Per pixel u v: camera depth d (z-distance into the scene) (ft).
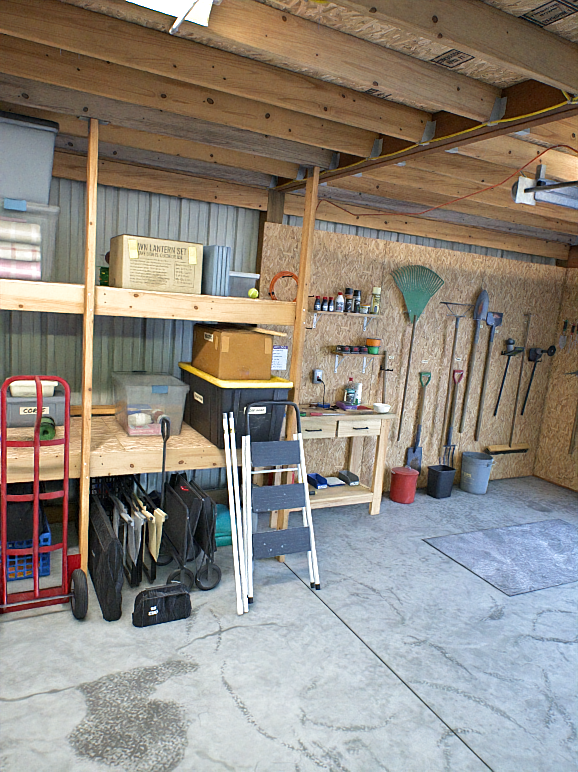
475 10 5.536
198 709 7.960
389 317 16.548
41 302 9.537
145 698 8.084
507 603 11.613
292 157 10.885
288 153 10.831
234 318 11.226
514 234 18.311
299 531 11.283
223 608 10.542
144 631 9.640
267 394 11.407
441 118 8.697
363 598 11.325
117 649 9.108
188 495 11.093
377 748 7.536
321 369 15.789
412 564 13.004
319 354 15.664
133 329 13.650
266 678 8.722
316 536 14.085
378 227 15.818
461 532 15.129
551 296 19.649
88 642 9.221
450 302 17.538
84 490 10.194
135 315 10.309
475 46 5.618
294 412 11.959
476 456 19.084
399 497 16.913
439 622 10.693
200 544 11.356
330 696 8.447
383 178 11.888
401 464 17.875
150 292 10.356
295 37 6.188
